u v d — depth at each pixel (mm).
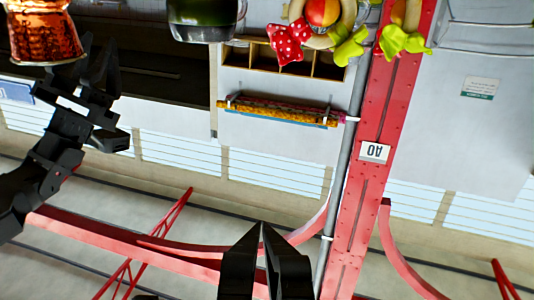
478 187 3513
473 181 3502
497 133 3217
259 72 3691
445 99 3231
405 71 2171
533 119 3075
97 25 7950
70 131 434
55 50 352
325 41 351
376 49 445
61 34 354
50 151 419
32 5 328
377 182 2587
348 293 3202
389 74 2210
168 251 3887
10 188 391
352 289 3163
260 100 3741
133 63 6912
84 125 450
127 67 6279
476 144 3325
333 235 3040
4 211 362
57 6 342
